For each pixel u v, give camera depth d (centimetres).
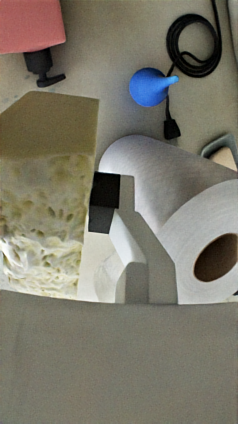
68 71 25.2
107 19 23.1
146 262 5.3
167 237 11.7
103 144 31.0
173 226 11.4
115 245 7.3
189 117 32.0
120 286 5.5
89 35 23.6
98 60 25.4
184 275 13.6
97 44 24.4
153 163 17.1
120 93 28.2
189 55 26.3
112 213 6.5
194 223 11.7
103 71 26.3
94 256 39.6
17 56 22.7
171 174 14.1
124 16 23.4
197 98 30.9
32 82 24.7
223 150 33.8
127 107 29.3
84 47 24.2
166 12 24.1
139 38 25.1
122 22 23.7
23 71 23.7
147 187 14.9
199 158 15.9
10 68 23.1
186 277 13.7
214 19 25.7
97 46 24.5
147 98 24.8
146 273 5.0
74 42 23.6
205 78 29.6
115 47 25.1
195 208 11.2
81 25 22.8
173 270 5.2
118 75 27.0
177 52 26.6
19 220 5.3
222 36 27.0
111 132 30.4
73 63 24.9
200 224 11.8
